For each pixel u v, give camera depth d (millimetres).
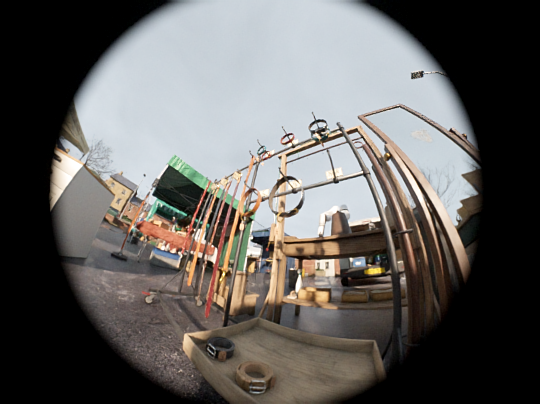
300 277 1096
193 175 2544
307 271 8052
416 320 106
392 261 235
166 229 2005
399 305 162
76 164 337
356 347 240
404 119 426
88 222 508
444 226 156
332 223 944
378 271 2031
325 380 134
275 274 882
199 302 839
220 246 729
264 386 122
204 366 154
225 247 4159
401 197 570
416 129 351
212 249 2612
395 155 372
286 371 191
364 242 687
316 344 329
